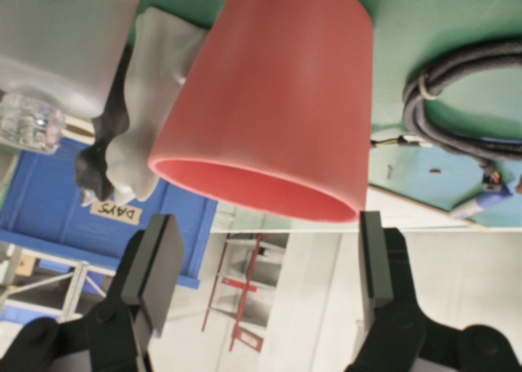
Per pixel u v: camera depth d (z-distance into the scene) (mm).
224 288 5880
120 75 331
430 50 245
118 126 331
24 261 4016
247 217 1073
